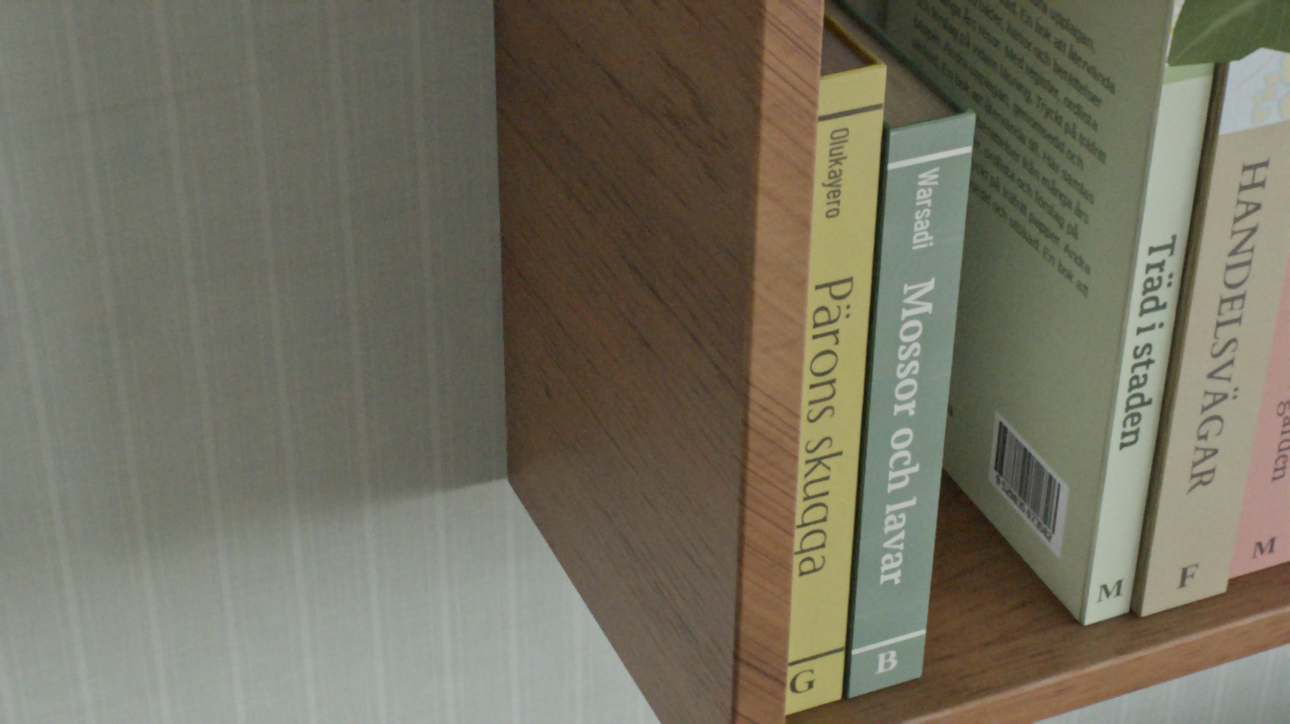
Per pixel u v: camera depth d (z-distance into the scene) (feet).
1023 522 2.620
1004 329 2.563
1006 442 2.615
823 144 2.062
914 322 2.211
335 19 2.445
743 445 2.117
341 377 2.683
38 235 2.438
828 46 2.093
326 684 2.914
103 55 2.363
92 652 2.745
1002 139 2.477
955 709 2.444
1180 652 2.542
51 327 2.500
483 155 2.603
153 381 2.585
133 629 2.751
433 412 2.761
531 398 2.680
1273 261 2.351
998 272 2.547
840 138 2.066
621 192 2.260
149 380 2.583
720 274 2.074
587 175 2.339
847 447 2.265
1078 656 2.509
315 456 2.726
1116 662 2.509
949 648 2.518
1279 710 3.739
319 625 2.860
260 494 2.723
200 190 2.486
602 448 2.484
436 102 2.544
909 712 2.437
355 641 2.896
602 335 2.404
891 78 2.181
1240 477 2.504
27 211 2.418
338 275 2.610
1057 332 2.459
